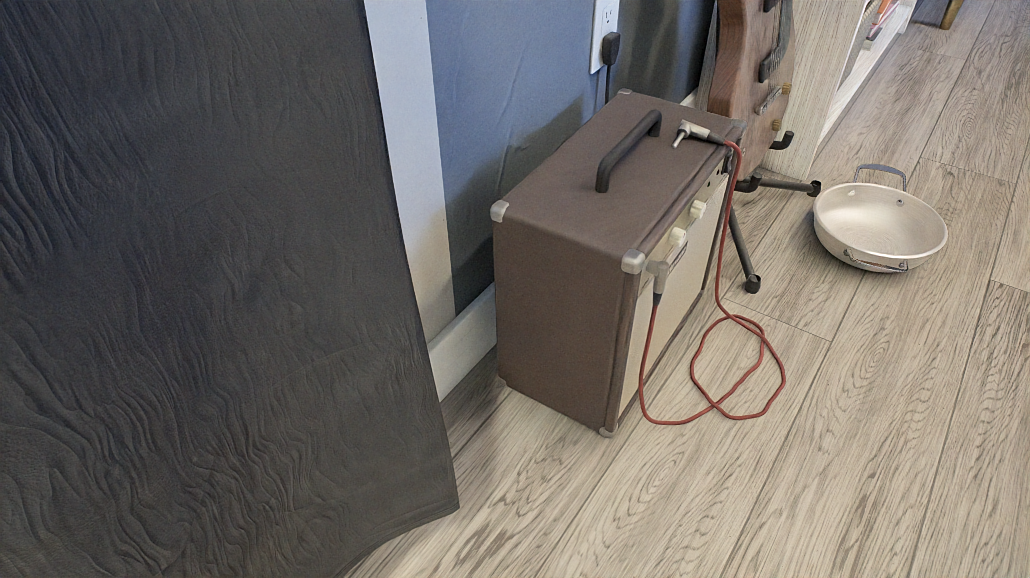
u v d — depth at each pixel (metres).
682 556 0.829
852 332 1.097
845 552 0.831
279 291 0.404
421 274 0.849
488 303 1.005
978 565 0.819
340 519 0.540
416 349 0.491
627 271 0.729
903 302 1.146
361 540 0.573
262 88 0.331
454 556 0.831
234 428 0.403
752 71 1.057
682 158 0.861
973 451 0.934
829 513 0.869
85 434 0.283
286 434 0.459
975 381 1.022
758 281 1.169
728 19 0.991
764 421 0.972
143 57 0.285
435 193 0.806
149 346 0.314
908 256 1.128
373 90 0.358
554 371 0.912
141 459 0.319
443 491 0.592
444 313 0.936
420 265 0.839
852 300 1.150
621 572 0.815
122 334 0.294
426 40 0.688
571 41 0.935
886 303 1.145
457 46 0.733
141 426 0.315
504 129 0.879
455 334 0.956
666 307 0.942
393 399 0.508
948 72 1.757
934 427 0.963
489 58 0.791
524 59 0.854
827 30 1.218
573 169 0.845
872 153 1.482
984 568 0.816
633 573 0.814
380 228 0.418
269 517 0.473
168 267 0.323
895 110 1.617
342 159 0.376
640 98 0.976
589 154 0.869
